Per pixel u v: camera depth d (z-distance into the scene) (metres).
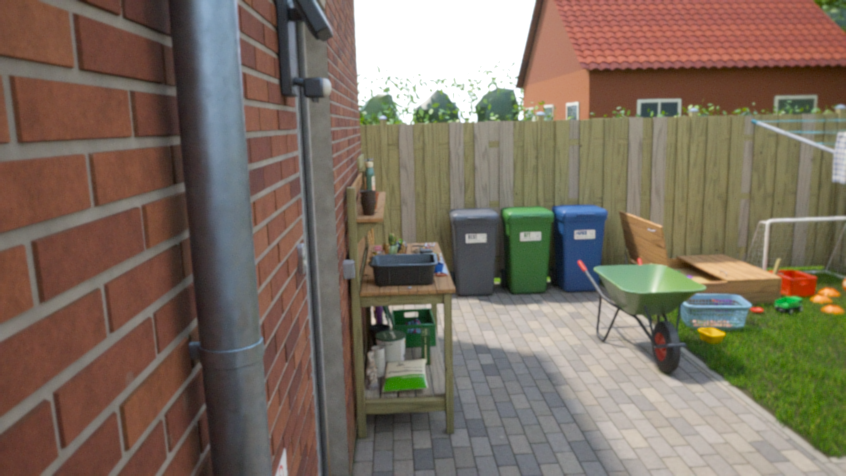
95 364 0.573
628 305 4.600
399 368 3.895
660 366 4.457
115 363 0.614
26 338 0.467
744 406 3.902
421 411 3.655
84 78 0.578
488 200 6.899
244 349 0.806
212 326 0.794
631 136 6.837
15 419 0.455
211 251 0.775
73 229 0.543
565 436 3.608
